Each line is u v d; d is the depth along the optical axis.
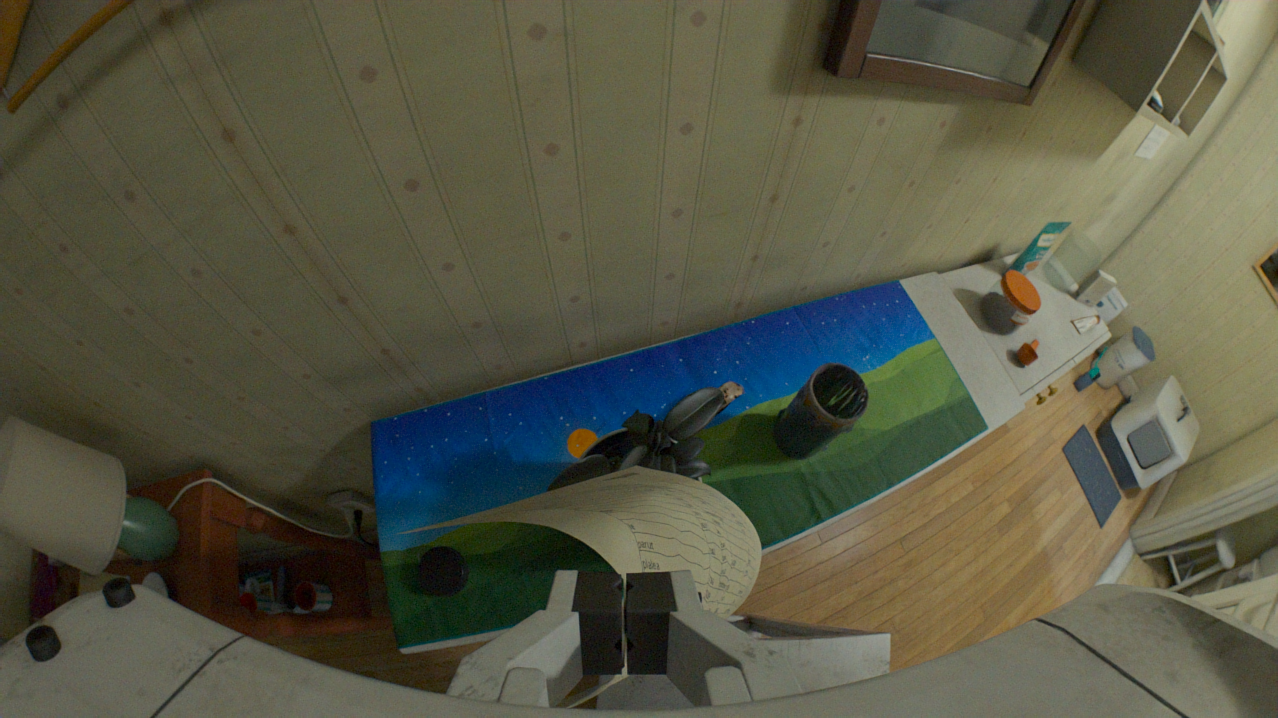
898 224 0.621
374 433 0.568
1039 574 1.119
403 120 0.272
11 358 0.159
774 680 0.051
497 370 0.614
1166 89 0.306
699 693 0.063
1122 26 0.244
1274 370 0.573
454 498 0.531
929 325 0.708
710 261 0.561
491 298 0.484
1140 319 1.369
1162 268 1.173
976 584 1.133
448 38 0.233
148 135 0.161
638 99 0.330
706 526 0.177
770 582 1.182
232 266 0.295
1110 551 1.116
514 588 0.476
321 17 0.179
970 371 0.658
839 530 1.264
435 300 0.452
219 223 0.256
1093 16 0.279
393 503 0.519
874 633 0.471
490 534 0.509
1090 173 0.665
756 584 1.180
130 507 0.350
